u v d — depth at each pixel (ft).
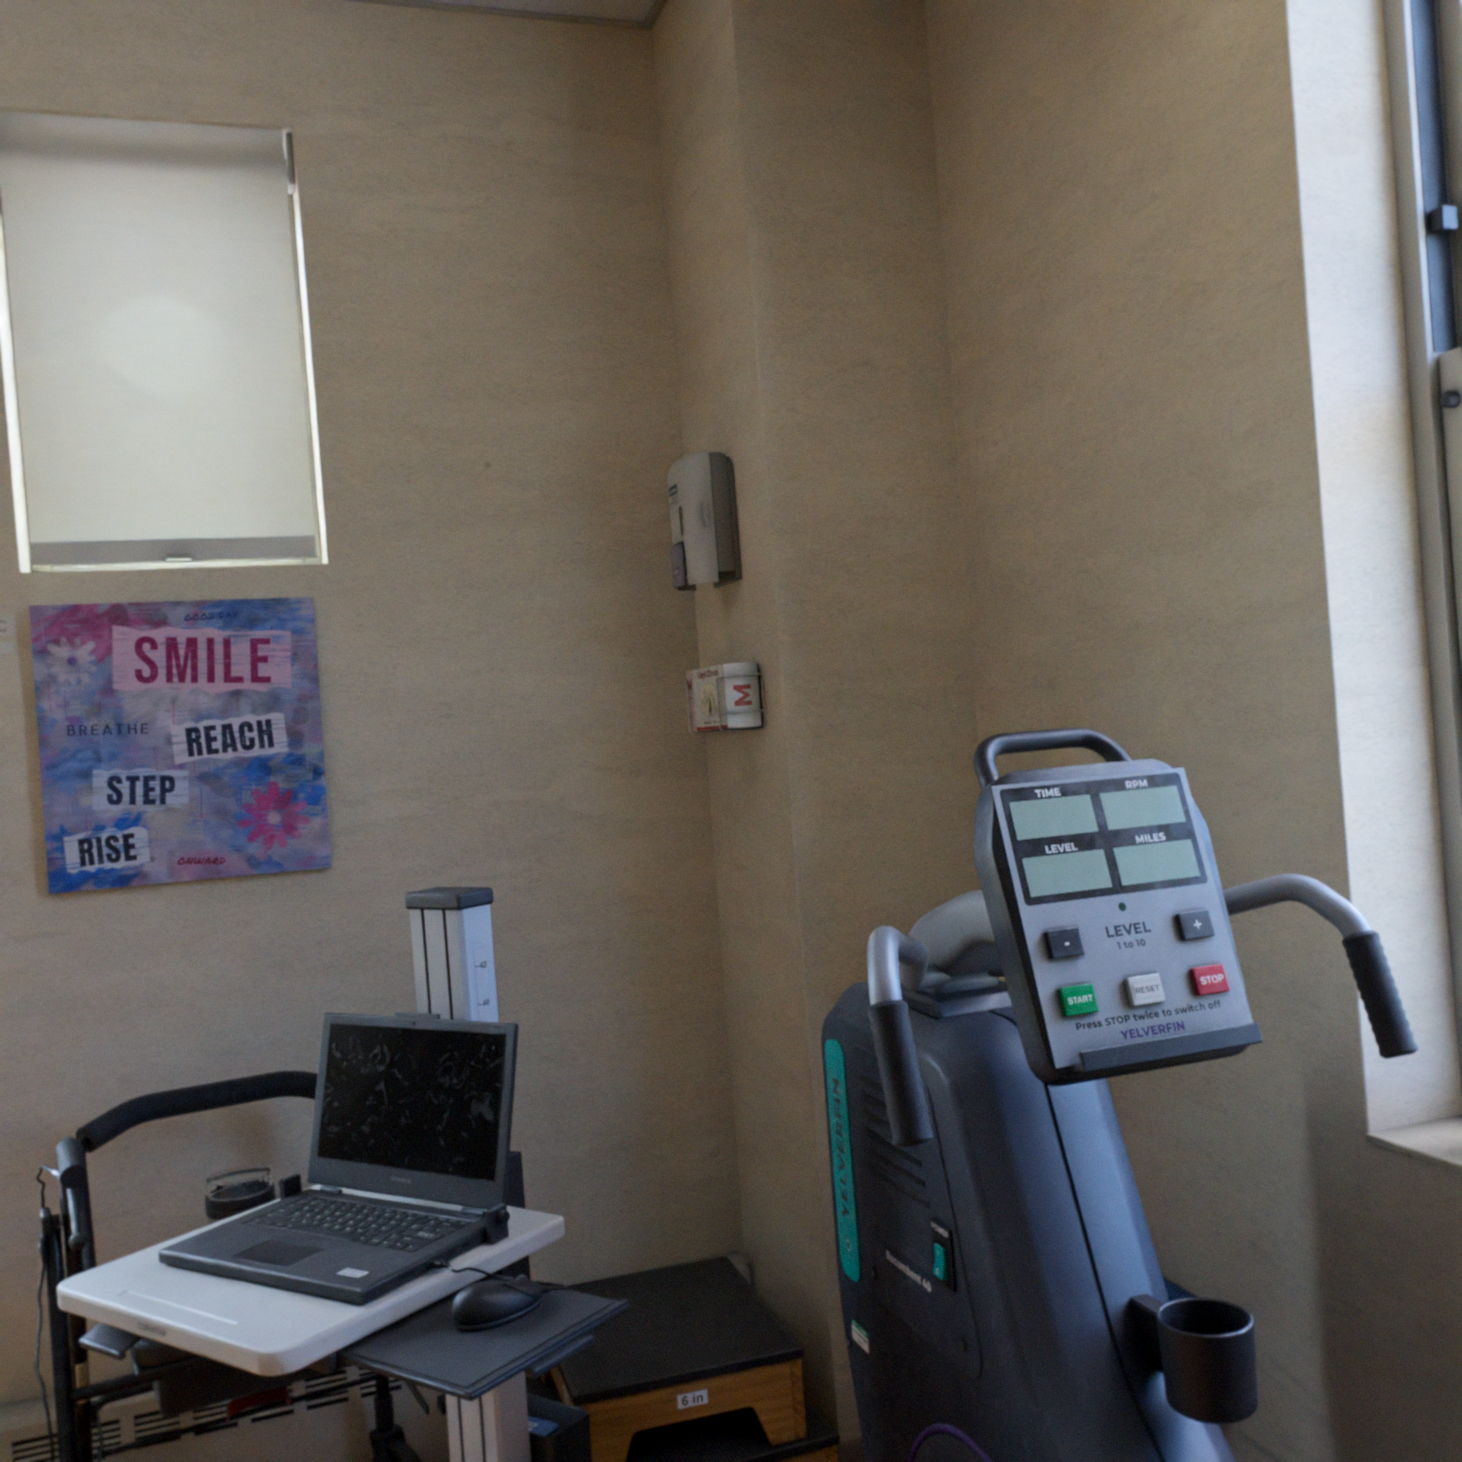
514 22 9.412
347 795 8.959
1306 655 6.028
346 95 9.050
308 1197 6.110
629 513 9.597
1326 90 5.939
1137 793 4.748
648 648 9.621
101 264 8.622
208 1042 8.664
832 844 8.397
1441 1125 5.914
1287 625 6.123
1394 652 5.998
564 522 9.450
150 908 8.573
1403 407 6.039
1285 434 6.052
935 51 8.636
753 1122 9.373
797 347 8.390
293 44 8.951
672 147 9.474
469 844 9.201
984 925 5.191
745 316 8.423
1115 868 4.634
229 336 8.851
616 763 9.532
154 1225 8.546
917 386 8.642
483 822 9.233
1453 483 5.920
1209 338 6.465
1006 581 8.293
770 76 8.369
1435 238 5.963
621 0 9.331
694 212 9.152
